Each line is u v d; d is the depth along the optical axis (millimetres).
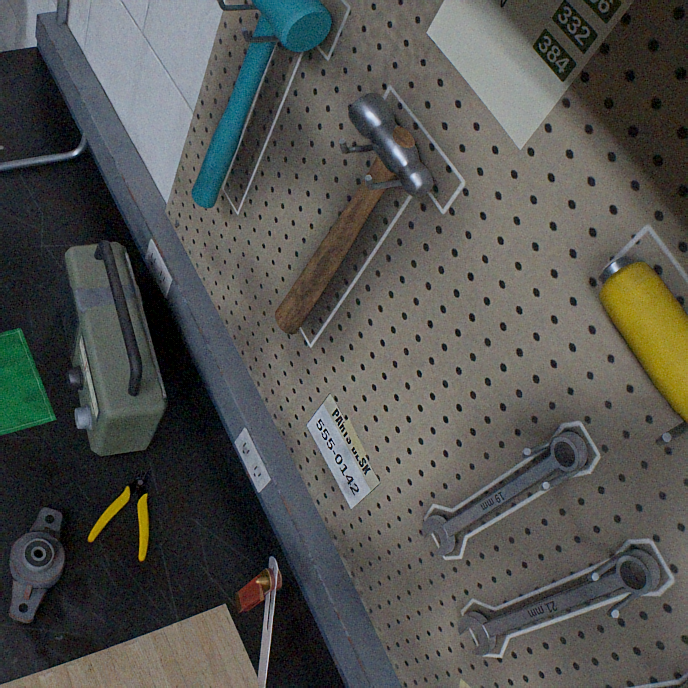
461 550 687
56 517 1031
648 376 452
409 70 605
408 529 766
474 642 689
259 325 981
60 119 1457
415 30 584
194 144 1024
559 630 573
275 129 828
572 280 500
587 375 504
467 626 672
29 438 1105
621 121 427
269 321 954
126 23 1176
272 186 866
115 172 1251
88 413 1051
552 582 574
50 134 1432
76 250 1100
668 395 400
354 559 885
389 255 699
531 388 563
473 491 655
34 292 1239
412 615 788
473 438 642
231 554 1047
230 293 1037
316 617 1000
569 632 561
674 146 395
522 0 472
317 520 957
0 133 1419
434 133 599
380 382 761
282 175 840
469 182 576
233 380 1053
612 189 448
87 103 1310
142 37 1135
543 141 494
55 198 1349
